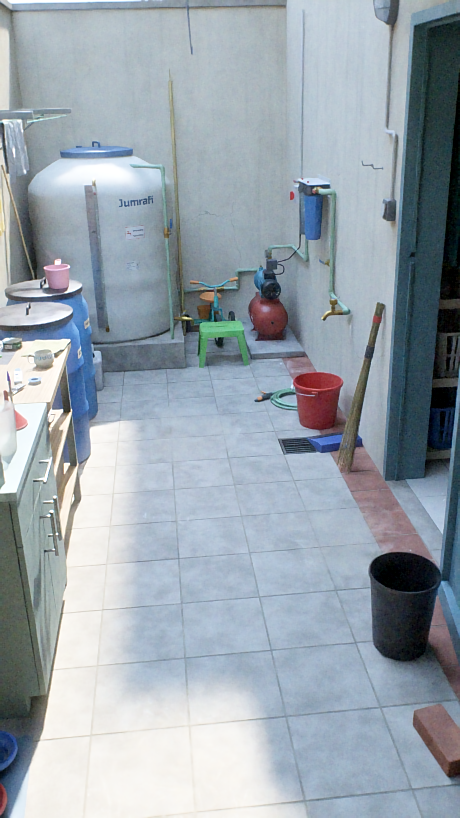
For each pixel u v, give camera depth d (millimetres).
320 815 1964
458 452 2527
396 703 2319
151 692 2390
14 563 2092
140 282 5091
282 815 1968
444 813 1960
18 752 2178
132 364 5229
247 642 2597
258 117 5699
